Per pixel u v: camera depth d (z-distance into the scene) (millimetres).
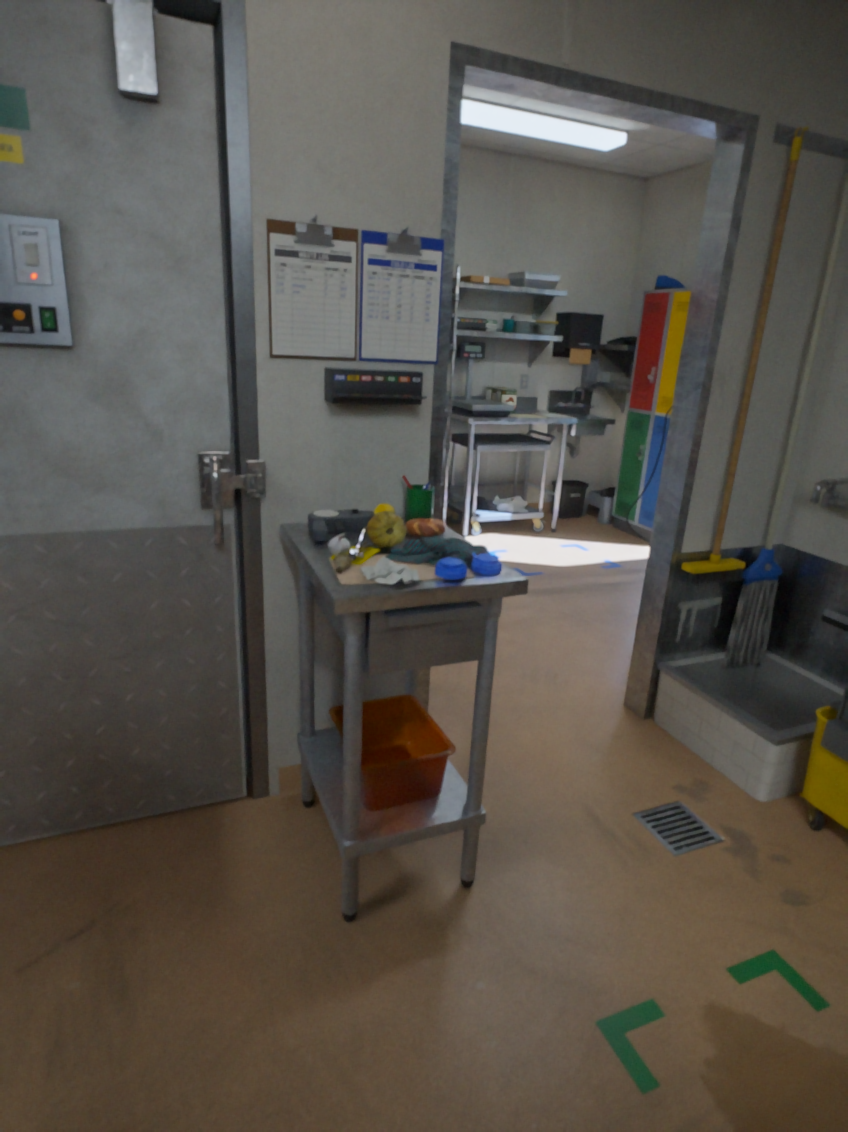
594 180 5135
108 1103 1265
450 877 1842
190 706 1924
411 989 1519
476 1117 1275
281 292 1665
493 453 5547
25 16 1330
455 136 1711
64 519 1644
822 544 2514
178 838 1930
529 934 1677
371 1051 1382
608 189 5202
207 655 1895
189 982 1507
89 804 1900
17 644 1692
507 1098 1310
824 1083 1368
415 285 1786
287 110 1553
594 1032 1445
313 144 1595
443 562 1469
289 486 1834
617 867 1910
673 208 5068
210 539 1795
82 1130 1220
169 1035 1392
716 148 2134
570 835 2026
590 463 5954
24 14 1329
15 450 1558
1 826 1823
